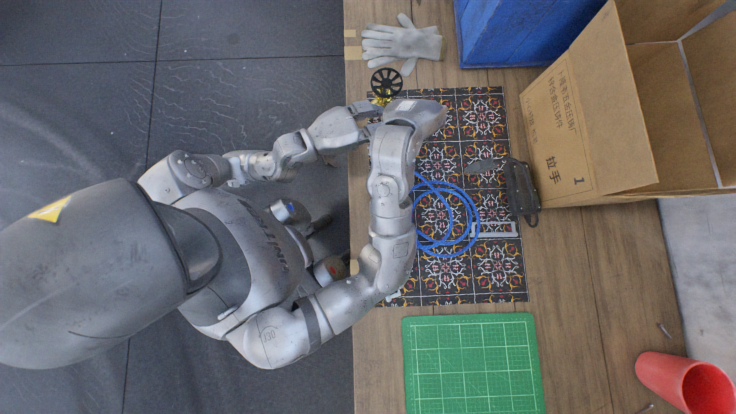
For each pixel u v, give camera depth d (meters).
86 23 1.671
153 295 0.179
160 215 0.191
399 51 0.685
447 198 0.636
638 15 0.463
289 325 0.336
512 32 0.583
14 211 1.486
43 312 0.152
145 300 0.176
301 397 1.342
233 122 1.570
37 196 1.500
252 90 1.601
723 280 0.533
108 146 1.546
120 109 1.581
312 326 0.339
